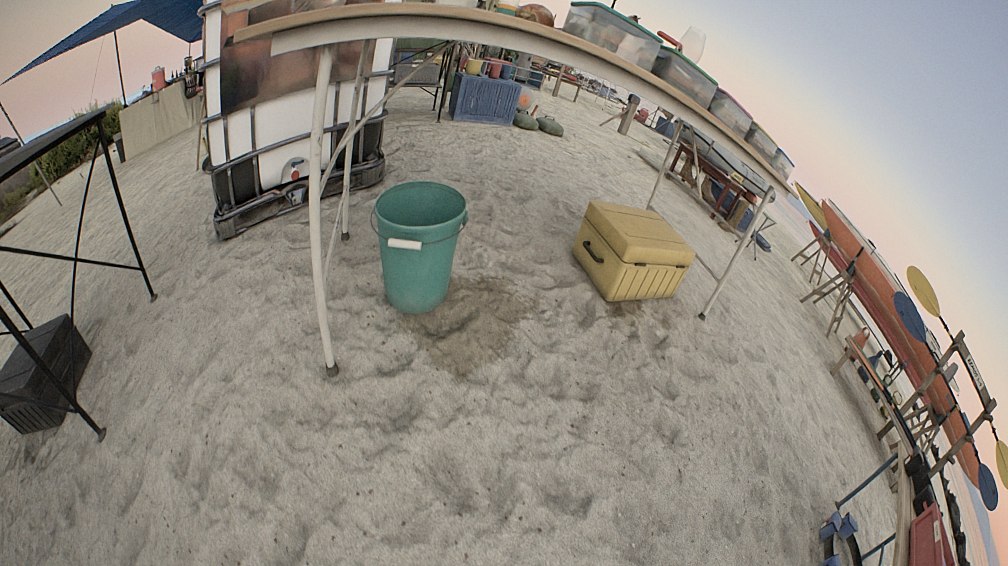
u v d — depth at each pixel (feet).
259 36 0.361
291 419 1.822
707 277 6.204
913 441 4.840
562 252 4.551
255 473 1.434
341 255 2.994
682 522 2.654
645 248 3.781
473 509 2.124
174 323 1.326
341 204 2.474
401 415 2.301
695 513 2.756
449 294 3.234
